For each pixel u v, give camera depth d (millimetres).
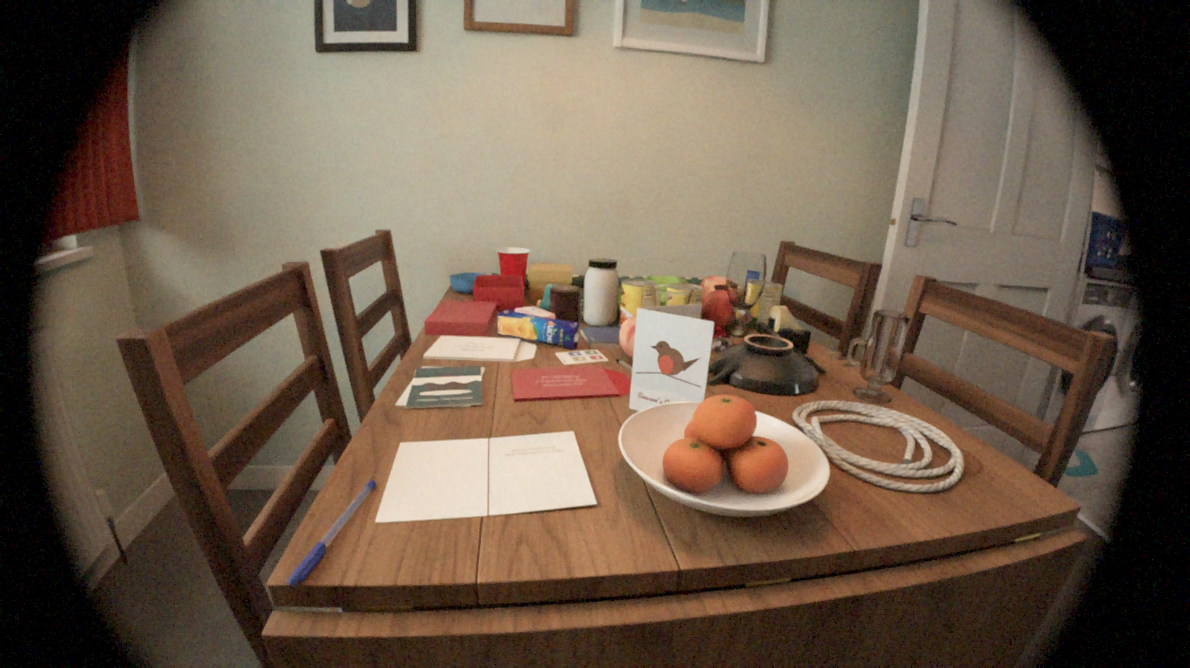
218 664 983
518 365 836
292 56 1224
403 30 1238
